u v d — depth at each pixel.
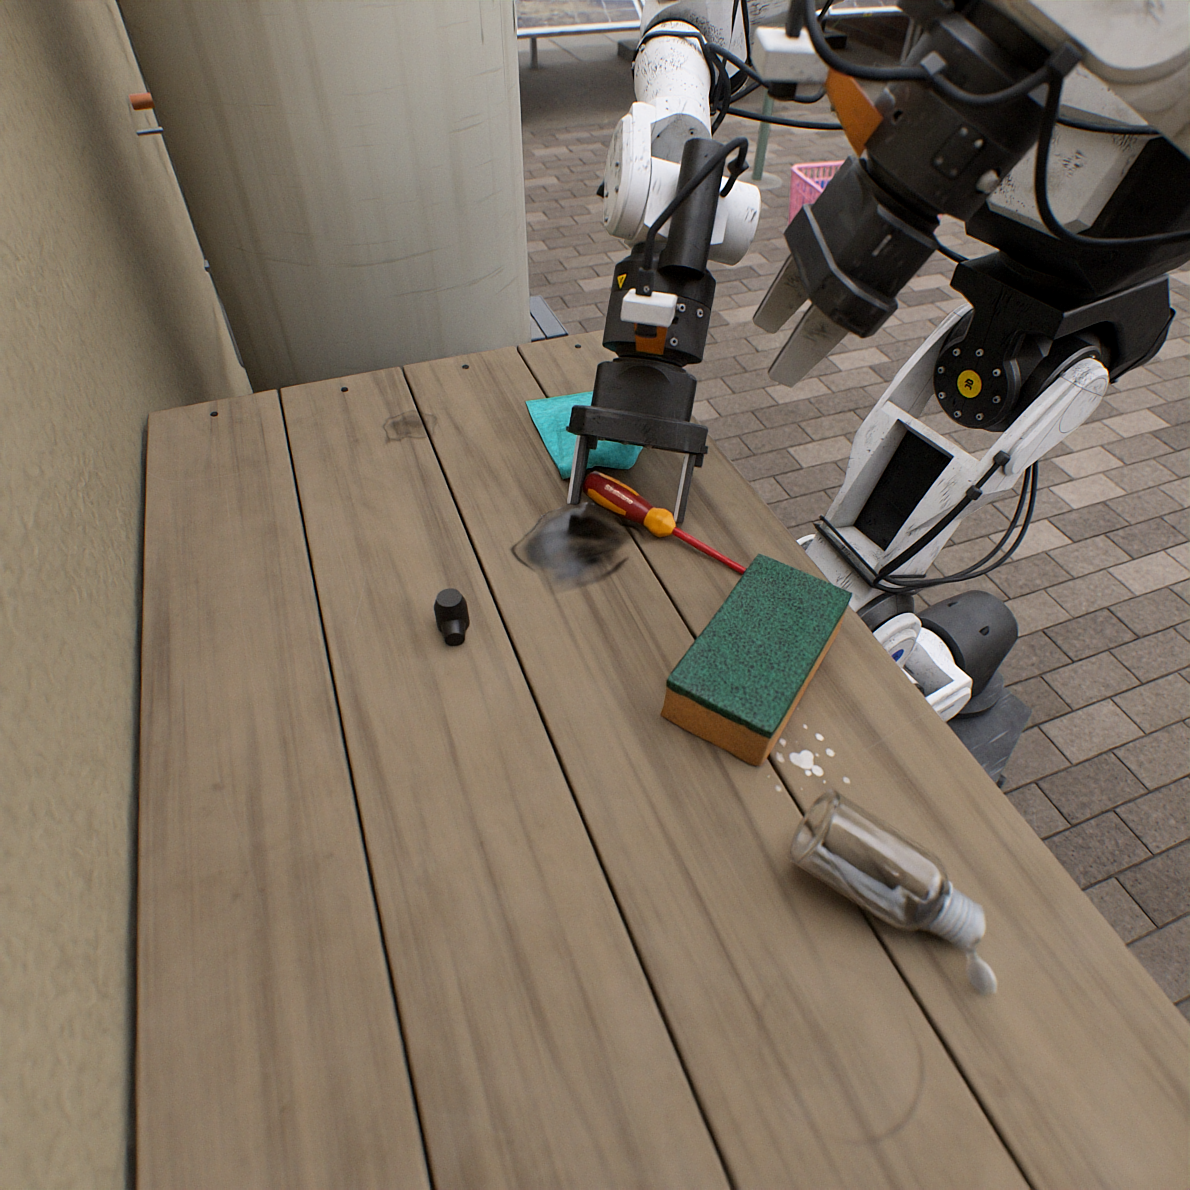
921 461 0.899
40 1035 0.337
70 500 0.548
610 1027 0.415
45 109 0.743
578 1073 0.400
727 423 2.338
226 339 1.783
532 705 0.560
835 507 0.941
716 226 0.626
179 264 1.359
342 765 0.524
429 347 1.058
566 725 0.548
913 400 0.922
